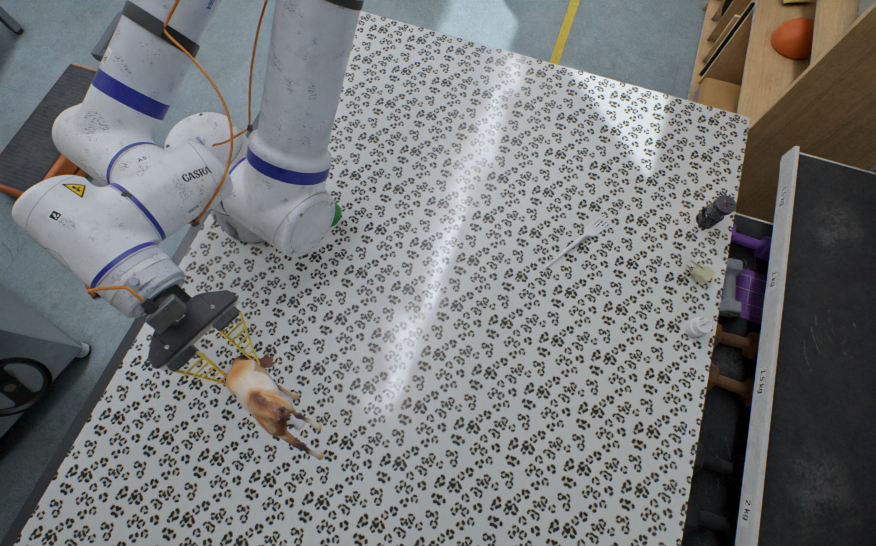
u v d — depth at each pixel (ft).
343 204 3.779
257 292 3.525
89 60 7.670
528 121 4.051
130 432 3.184
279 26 2.257
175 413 3.226
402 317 3.454
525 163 3.905
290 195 2.744
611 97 4.135
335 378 3.304
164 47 2.104
